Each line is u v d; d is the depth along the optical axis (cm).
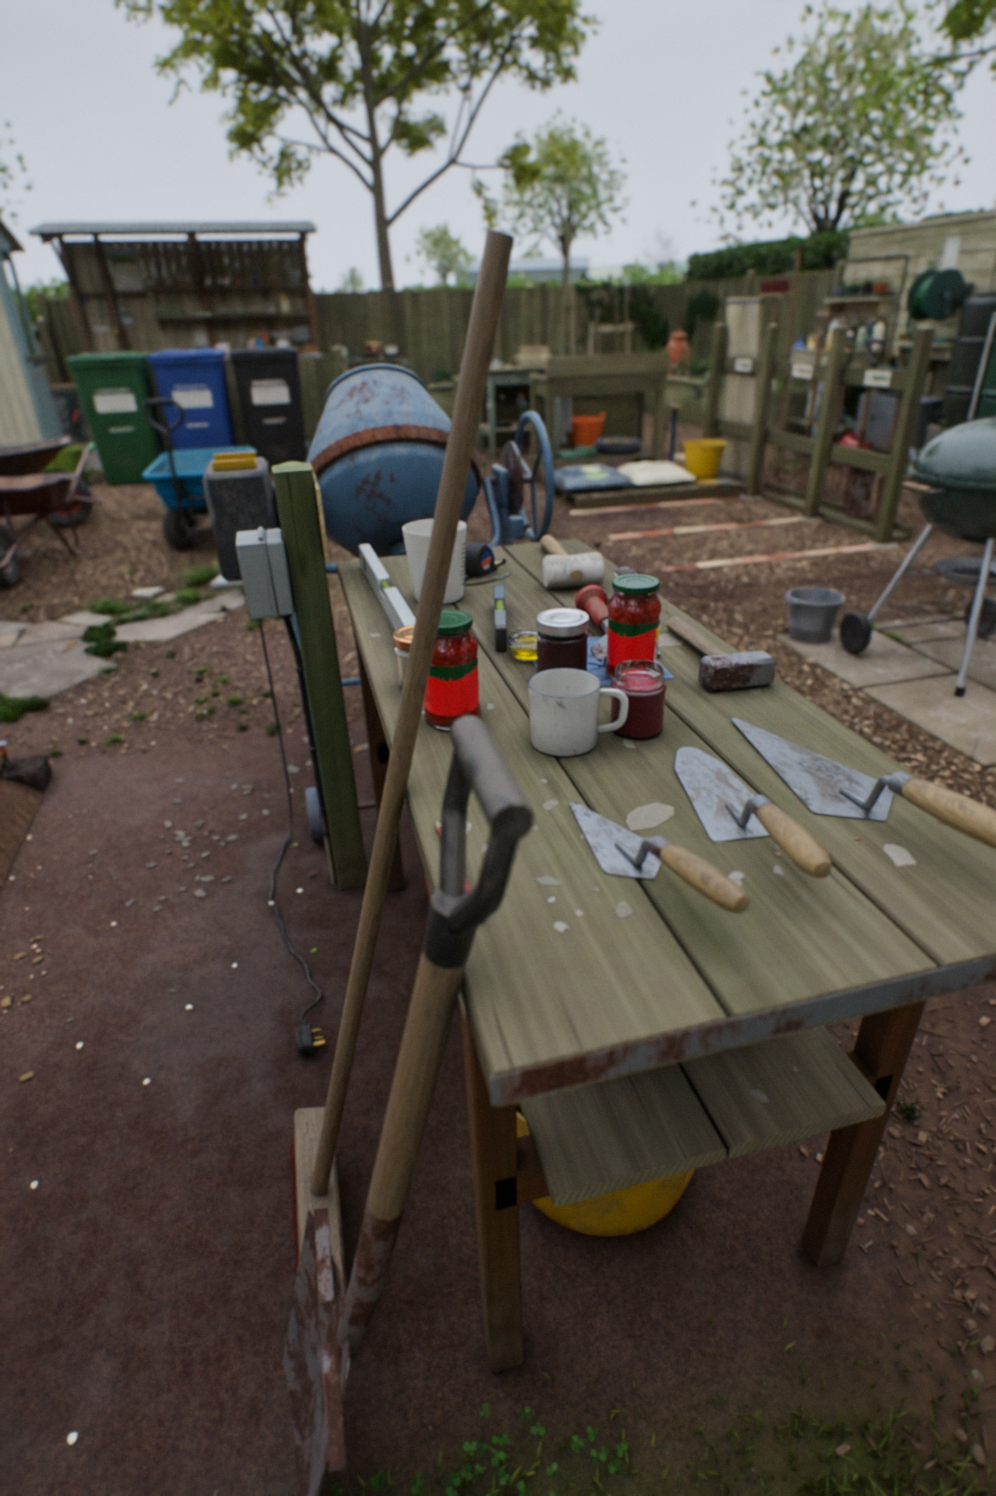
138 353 687.5
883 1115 102.1
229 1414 104.2
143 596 408.6
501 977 64.7
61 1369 109.2
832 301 750.6
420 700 84.6
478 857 79.0
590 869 76.8
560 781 91.2
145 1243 123.7
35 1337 112.8
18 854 215.7
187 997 168.5
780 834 71.2
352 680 220.5
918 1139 135.3
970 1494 95.5
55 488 447.3
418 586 146.6
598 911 71.4
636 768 93.4
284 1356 105.2
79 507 557.5
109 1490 97.7
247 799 237.5
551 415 600.5
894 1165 131.8
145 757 262.2
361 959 99.0
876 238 711.2
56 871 208.8
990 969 66.5
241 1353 110.3
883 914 70.2
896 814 83.6
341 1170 133.5
